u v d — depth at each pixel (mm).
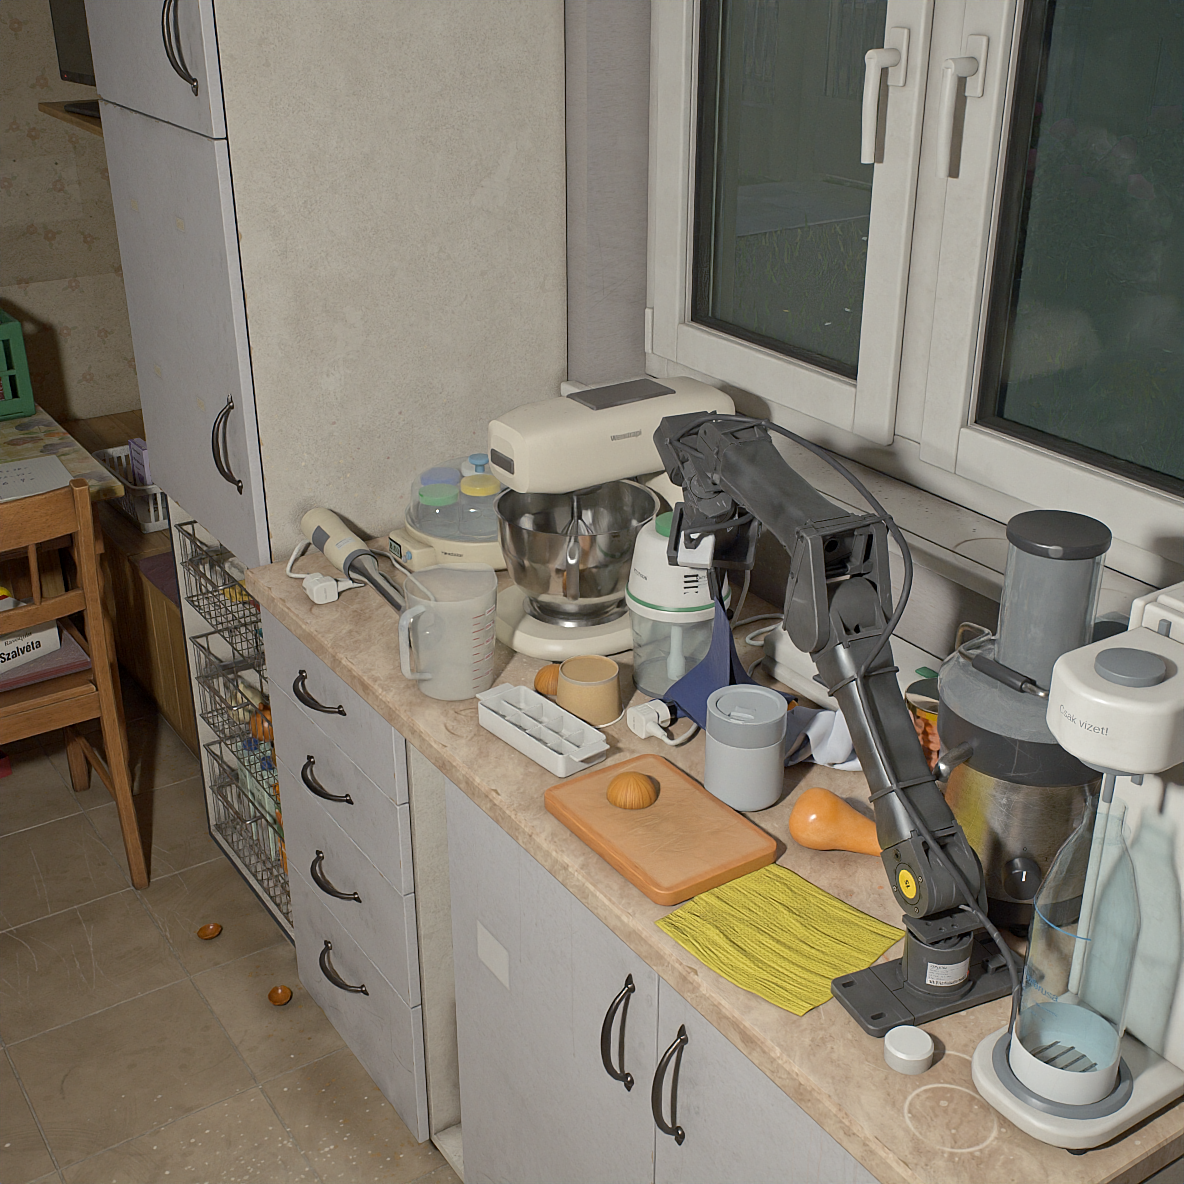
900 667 1855
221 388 2266
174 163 2199
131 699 3764
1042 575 1385
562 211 2387
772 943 1478
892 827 1378
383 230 2227
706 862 1570
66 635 3017
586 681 1850
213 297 2198
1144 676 1101
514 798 1716
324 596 2176
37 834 3231
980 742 1425
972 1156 1235
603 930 1612
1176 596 1200
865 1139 1257
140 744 3568
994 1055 1300
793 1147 1393
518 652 2044
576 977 1696
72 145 4034
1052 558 1374
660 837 1612
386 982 2252
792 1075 1327
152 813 3302
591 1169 1787
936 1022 1379
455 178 2262
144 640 3583
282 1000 2746
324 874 2380
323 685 2173
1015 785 1423
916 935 1375
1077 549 1356
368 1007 2353
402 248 2254
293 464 2282
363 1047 2423
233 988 2779
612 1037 1656
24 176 3996
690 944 1474
